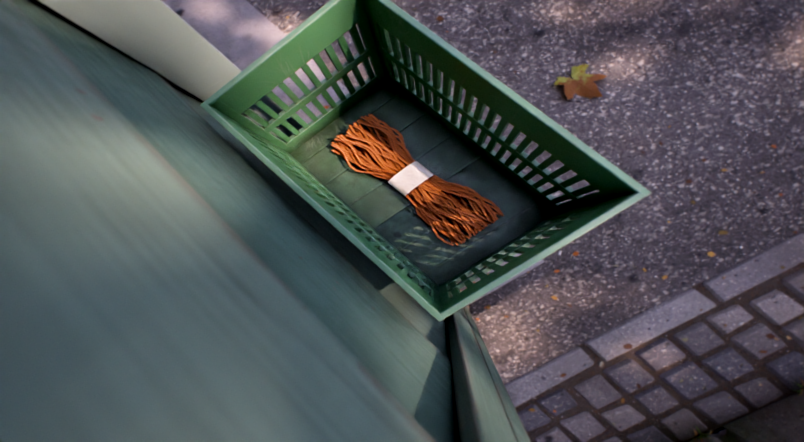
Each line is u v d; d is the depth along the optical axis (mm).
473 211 352
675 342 603
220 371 88
